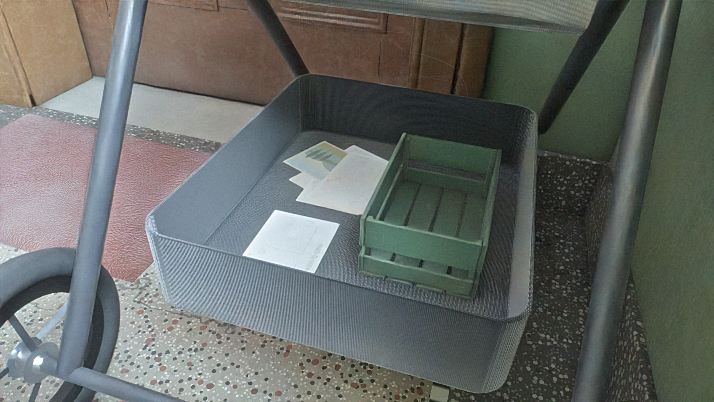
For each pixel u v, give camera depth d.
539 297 0.782
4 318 0.467
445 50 0.856
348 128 0.820
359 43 1.120
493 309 0.528
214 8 1.174
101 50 1.347
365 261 0.549
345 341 0.461
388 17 1.069
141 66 1.336
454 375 0.441
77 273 0.487
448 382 0.449
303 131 0.828
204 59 1.265
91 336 0.590
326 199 0.677
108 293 0.593
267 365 0.663
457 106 0.742
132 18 0.459
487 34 0.811
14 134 1.113
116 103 0.468
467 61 0.845
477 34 0.816
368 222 0.517
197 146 1.119
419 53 0.875
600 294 0.378
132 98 1.307
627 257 0.371
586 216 0.933
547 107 0.729
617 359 0.615
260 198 0.674
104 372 0.613
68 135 1.119
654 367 0.530
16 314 0.717
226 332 0.705
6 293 0.455
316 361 0.671
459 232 0.625
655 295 0.567
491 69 0.863
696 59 0.594
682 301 0.499
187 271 0.474
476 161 0.659
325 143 0.800
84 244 0.484
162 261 0.478
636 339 0.570
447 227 0.630
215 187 0.593
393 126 0.793
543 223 0.936
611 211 0.376
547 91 0.855
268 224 0.629
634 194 0.365
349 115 0.806
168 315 0.726
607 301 0.375
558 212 0.966
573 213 0.957
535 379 0.661
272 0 1.132
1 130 1.125
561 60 0.821
